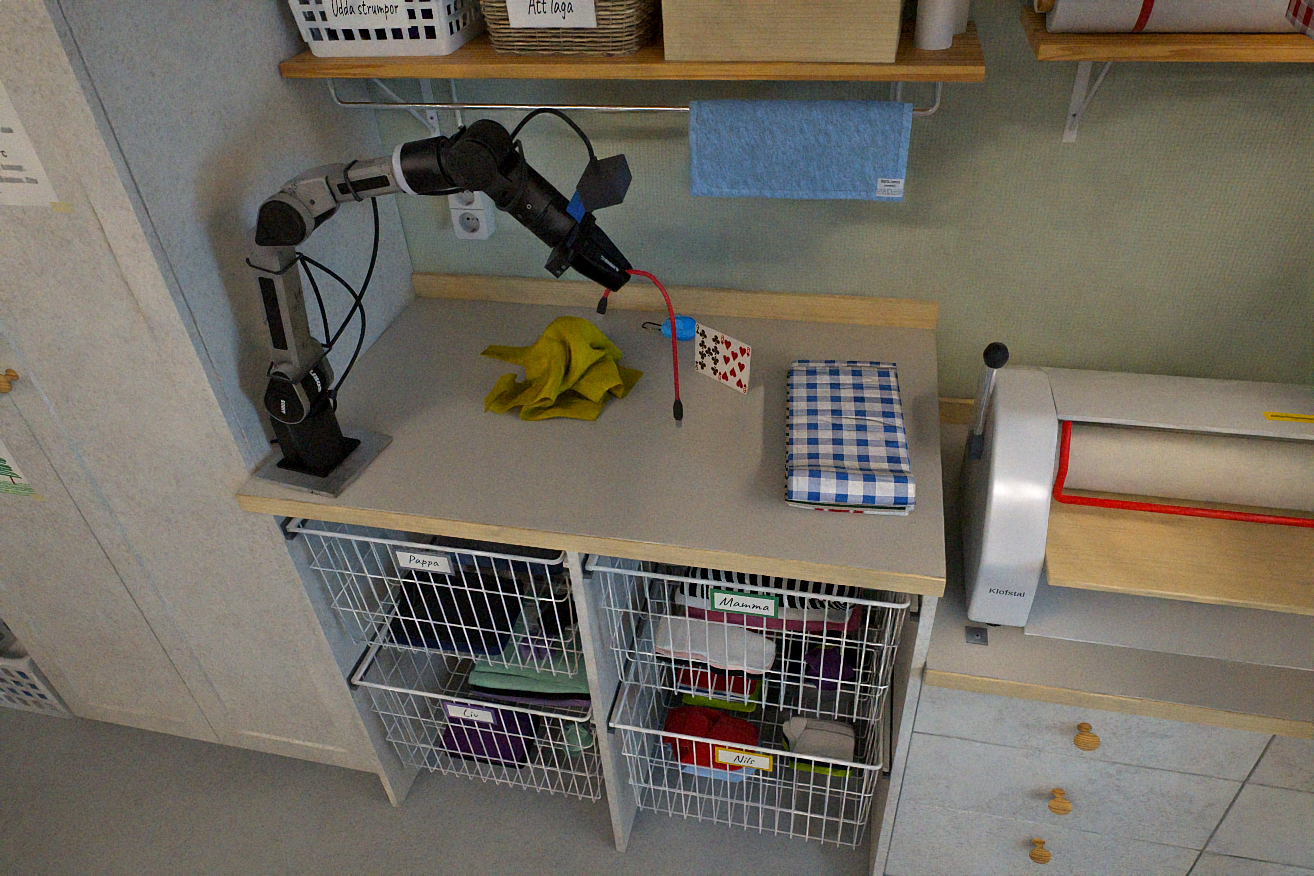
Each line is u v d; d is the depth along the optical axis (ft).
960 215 4.684
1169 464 3.834
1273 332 4.688
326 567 4.897
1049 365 5.094
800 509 3.887
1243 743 3.901
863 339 5.003
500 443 4.398
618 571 4.090
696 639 4.771
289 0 4.045
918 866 5.095
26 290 3.910
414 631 4.946
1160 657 3.939
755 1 3.593
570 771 5.699
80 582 5.299
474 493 4.096
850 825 5.766
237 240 4.055
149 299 3.743
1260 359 4.793
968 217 4.681
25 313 4.000
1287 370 4.796
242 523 4.543
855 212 4.802
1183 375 4.948
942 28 3.674
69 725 6.731
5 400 4.369
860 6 3.505
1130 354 4.943
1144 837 4.465
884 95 4.406
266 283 3.668
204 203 3.832
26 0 3.027
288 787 6.209
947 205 4.668
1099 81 3.807
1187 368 4.917
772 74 3.700
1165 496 3.948
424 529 4.023
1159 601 4.162
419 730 6.213
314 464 4.232
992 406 3.932
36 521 5.007
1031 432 3.786
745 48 3.712
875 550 3.660
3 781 6.366
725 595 4.017
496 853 5.744
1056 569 3.743
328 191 3.363
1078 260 4.689
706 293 5.235
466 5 4.202
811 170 3.962
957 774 4.491
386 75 4.080
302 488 4.152
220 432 4.155
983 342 5.099
